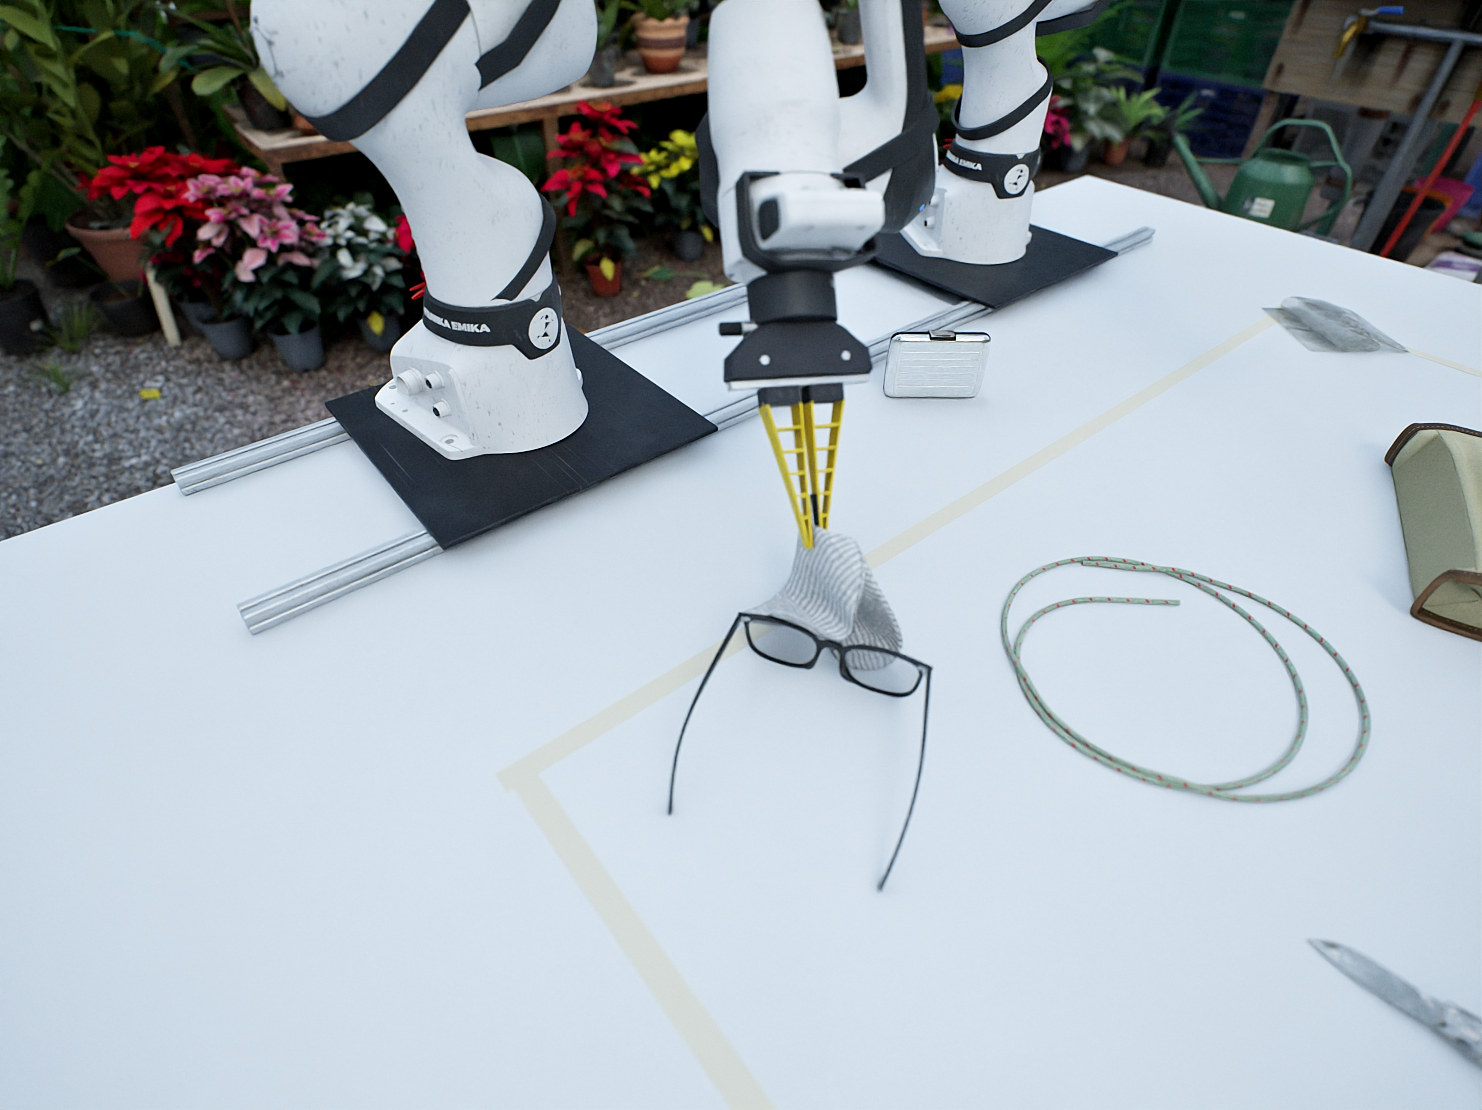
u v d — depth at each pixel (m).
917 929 0.458
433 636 0.623
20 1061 0.404
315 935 0.452
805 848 0.494
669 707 0.574
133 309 2.569
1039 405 0.892
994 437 0.842
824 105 0.508
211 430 2.218
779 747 0.549
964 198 1.091
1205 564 0.695
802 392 0.557
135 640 0.617
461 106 0.590
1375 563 0.698
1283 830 0.507
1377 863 0.491
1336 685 0.595
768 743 0.552
